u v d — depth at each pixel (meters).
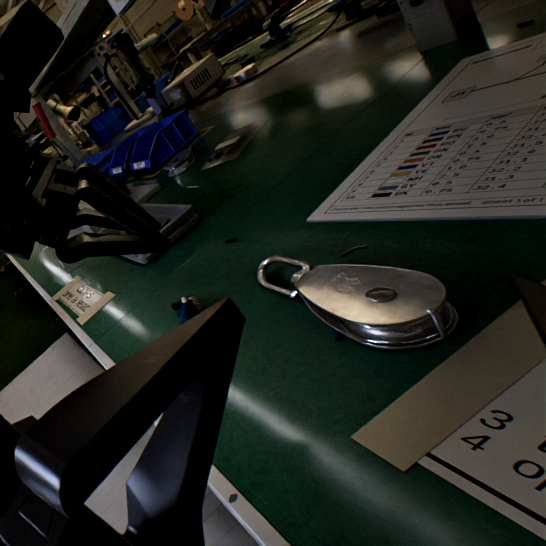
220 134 0.745
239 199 0.471
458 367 0.182
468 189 0.259
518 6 0.410
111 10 1.184
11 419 0.664
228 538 0.306
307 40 0.897
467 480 0.150
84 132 2.469
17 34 0.192
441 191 0.273
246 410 0.237
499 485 0.144
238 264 0.365
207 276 0.383
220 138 0.724
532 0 0.401
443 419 0.170
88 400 0.088
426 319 0.194
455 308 0.205
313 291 0.251
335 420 0.199
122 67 6.495
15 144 0.227
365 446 0.181
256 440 0.218
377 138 0.382
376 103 0.440
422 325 0.201
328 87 0.575
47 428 0.085
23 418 0.641
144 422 0.082
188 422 0.093
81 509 0.071
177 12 4.541
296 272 0.279
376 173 0.337
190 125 0.838
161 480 0.090
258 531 0.182
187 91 1.211
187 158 0.702
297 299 0.282
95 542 0.072
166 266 0.456
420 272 0.213
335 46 0.718
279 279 0.312
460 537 0.140
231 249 0.393
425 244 0.249
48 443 0.080
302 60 0.788
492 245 0.220
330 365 0.225
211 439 0.092
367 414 0.192
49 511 0.074
